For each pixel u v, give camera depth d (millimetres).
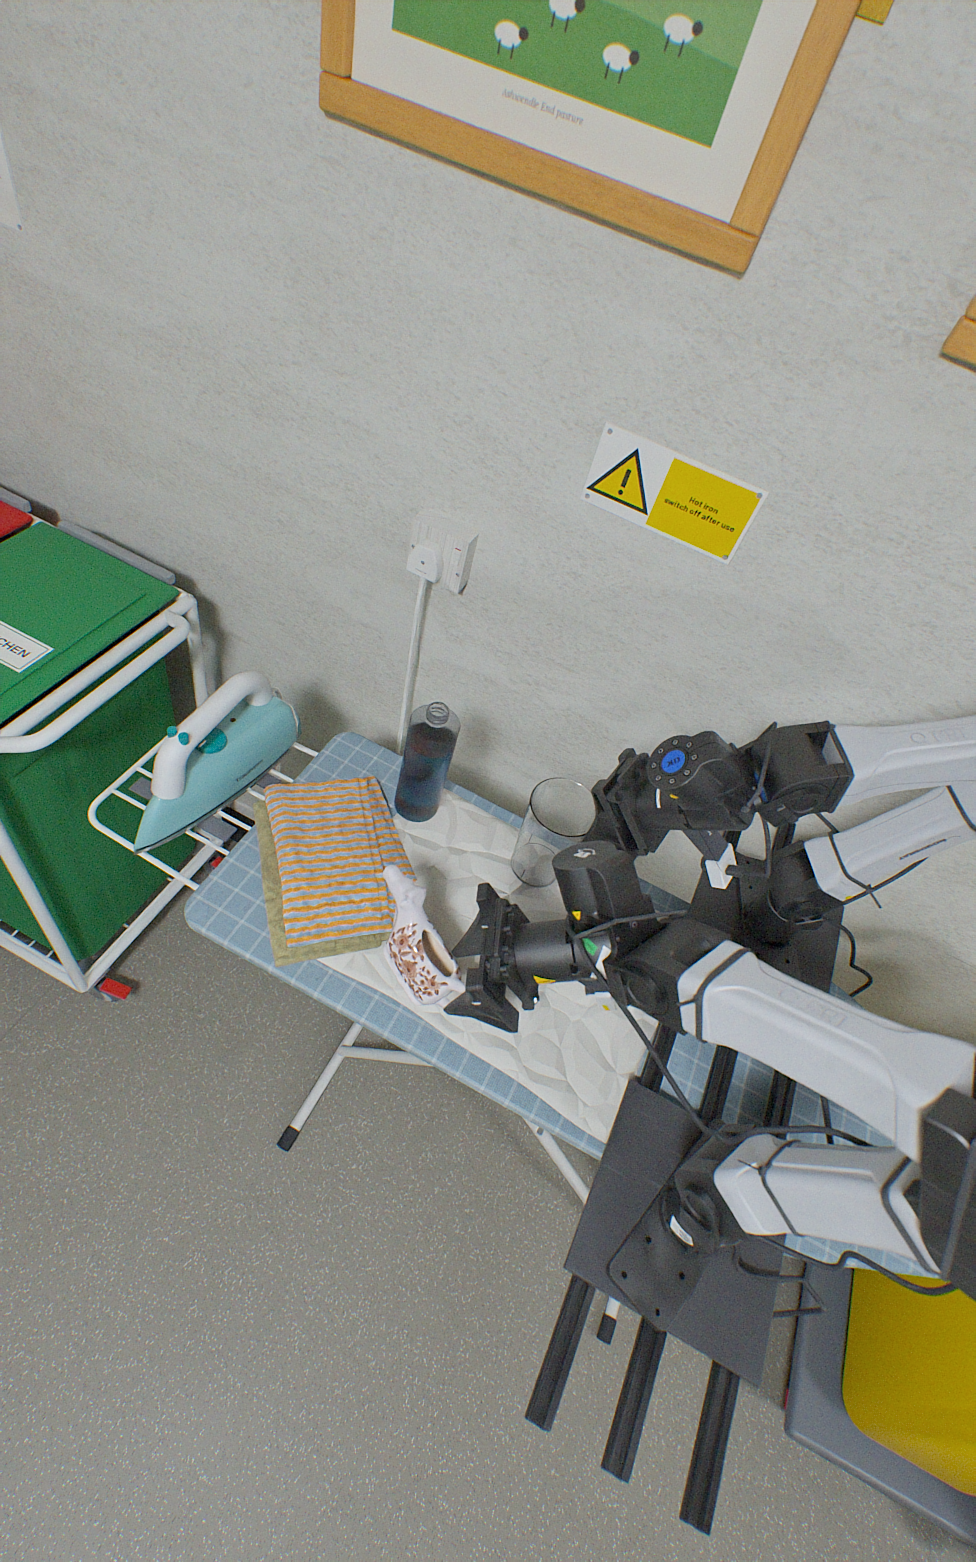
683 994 554
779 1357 1472
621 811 790
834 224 653
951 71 566
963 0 541
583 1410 1359
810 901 852
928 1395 1110
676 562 928
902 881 1114
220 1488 1204
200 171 857
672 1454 1346
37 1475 1172
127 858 1475
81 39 817
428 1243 1470
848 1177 512
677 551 918
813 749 684
